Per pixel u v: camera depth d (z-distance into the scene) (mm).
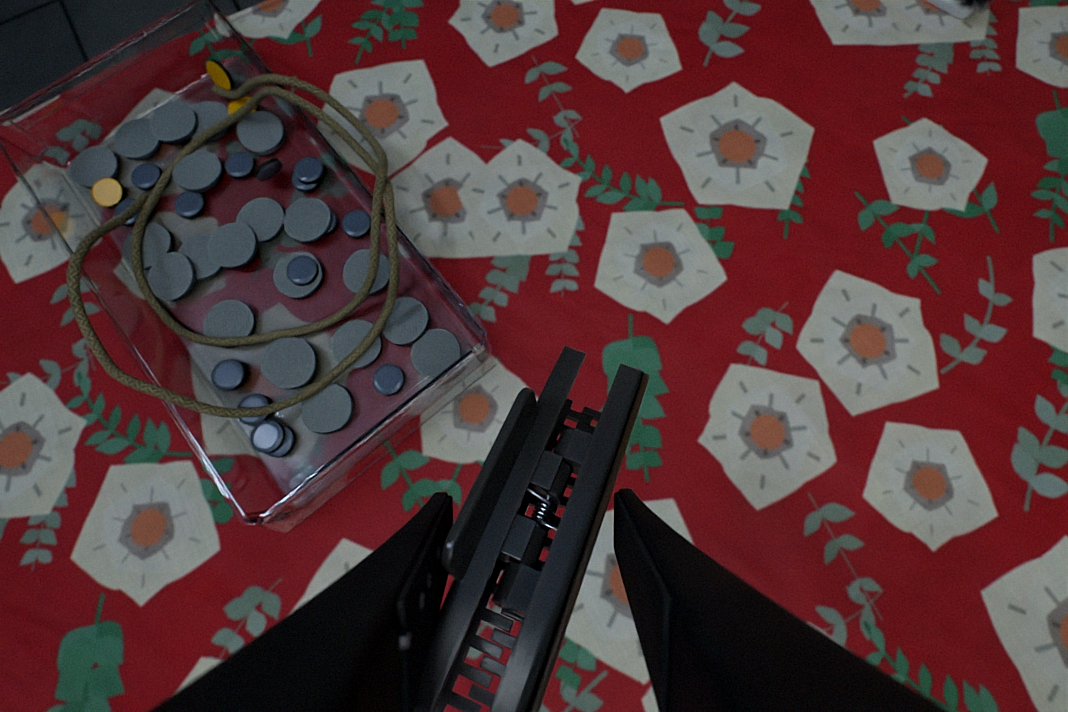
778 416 409
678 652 78
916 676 366
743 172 459
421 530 107
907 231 445
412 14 502
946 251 440
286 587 383
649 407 411
